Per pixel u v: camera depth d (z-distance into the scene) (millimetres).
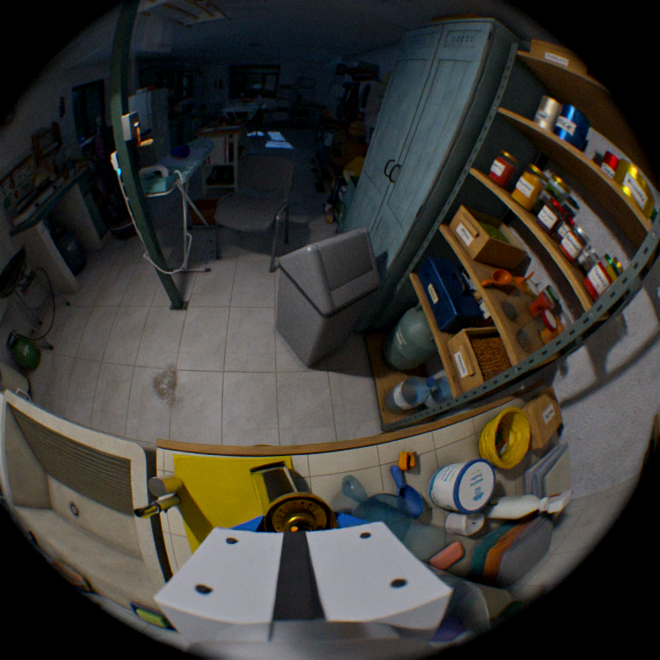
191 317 1523
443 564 230
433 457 431
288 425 1234
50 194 825
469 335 815
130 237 1898
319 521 137
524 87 266
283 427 1223
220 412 1203
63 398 898
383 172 1106
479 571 181
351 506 355
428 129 669
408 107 751
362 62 1599
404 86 722
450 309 824
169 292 1378
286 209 1718
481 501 274
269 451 404
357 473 400
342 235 926
